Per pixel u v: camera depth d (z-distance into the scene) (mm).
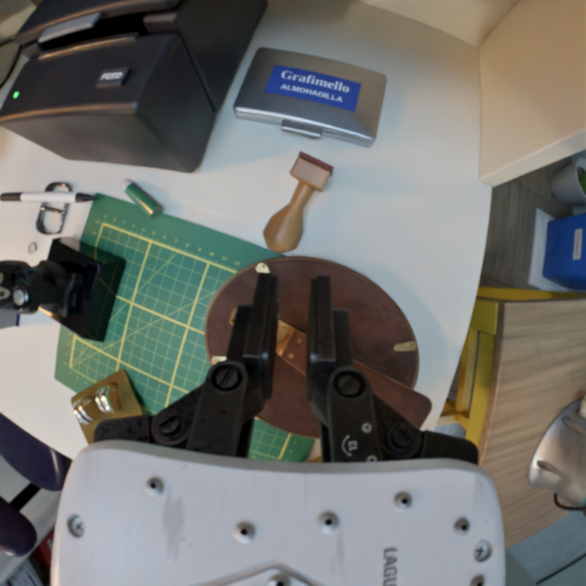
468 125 214
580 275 740
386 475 50
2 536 280
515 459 299
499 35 162
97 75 104
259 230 215
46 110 104
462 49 209
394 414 80
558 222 881
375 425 72
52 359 215
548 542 1150
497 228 987
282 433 222
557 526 1138
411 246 219
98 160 193
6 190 203
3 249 207
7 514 358
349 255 218
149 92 109
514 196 982
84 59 102
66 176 206
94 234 208
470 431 337
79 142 150
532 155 145
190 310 214
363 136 197
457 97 212
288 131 211
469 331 864
